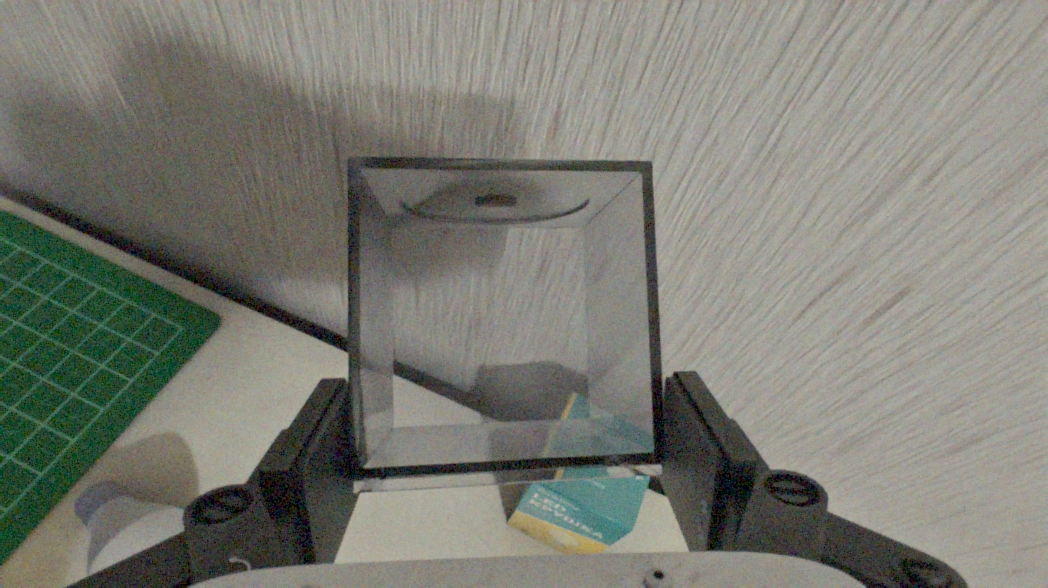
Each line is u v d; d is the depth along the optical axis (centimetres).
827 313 27.1
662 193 25.4
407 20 23.6
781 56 19.3
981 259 22.1
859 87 19.1
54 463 38.2
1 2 32.4
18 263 45.4
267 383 44.1
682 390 13.5
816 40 18.5
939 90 18.3
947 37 17.1
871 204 22.1
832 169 21.6
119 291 45.7
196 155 36.8
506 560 7.7
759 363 31.7
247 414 42.5
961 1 16.4
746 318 29.4
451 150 28.2
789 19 18.3
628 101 22.6
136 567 9.2
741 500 10.8
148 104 34.6
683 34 19.9
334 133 30.4
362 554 38.9
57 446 38.8
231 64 29.3
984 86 17.7
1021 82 17.3
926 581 8.8
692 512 12.4
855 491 38.0
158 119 35.4
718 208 24.9
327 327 49.4
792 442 36.4
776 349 30.4
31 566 35.2
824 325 27.8
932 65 17.8
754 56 19.6
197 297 46.9
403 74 25.7
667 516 44.0
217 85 31.0
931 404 29.2
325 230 37.9
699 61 20.4
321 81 27.9
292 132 31.6
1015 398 26.8
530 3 21.1
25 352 41.8
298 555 10.8
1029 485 31.1
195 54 29.8
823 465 37.1
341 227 36.9
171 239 47.7
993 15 16.3
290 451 10.9
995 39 16.7
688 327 31.7
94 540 33.0
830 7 17.7
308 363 45.5
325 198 35.2
